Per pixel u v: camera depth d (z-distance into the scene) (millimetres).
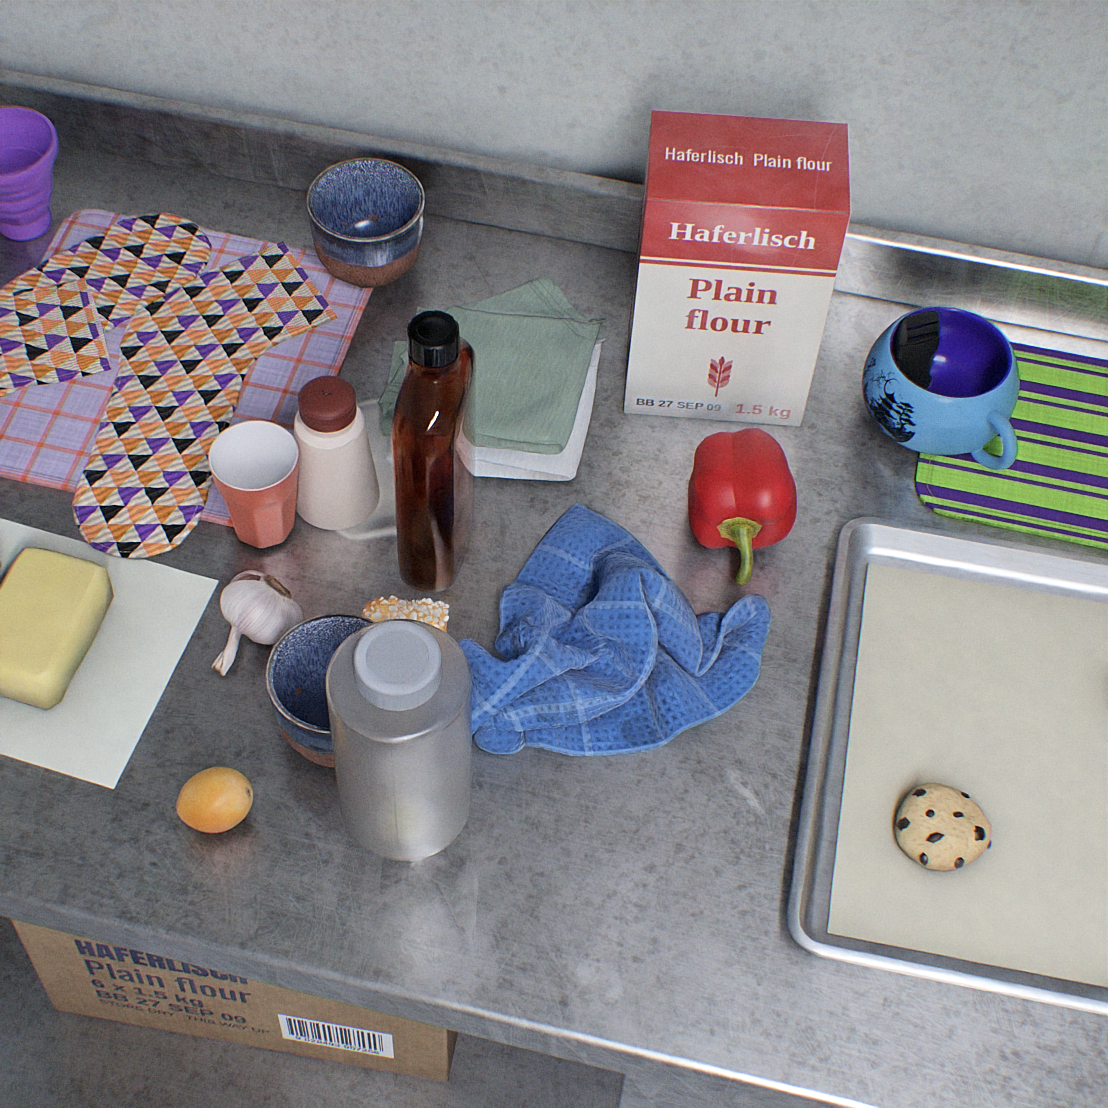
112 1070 1767
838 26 1260
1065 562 1226
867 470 1295
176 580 1240
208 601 1230
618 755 1163
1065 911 1097
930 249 1337
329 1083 1760
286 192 1455
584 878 1114
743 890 1110
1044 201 1336
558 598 1229
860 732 1168
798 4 1254
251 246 1415
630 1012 1065
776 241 1170
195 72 1449
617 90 1355
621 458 1301
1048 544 1258
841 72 1291
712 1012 1065
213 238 1420
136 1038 1785
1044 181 1321
